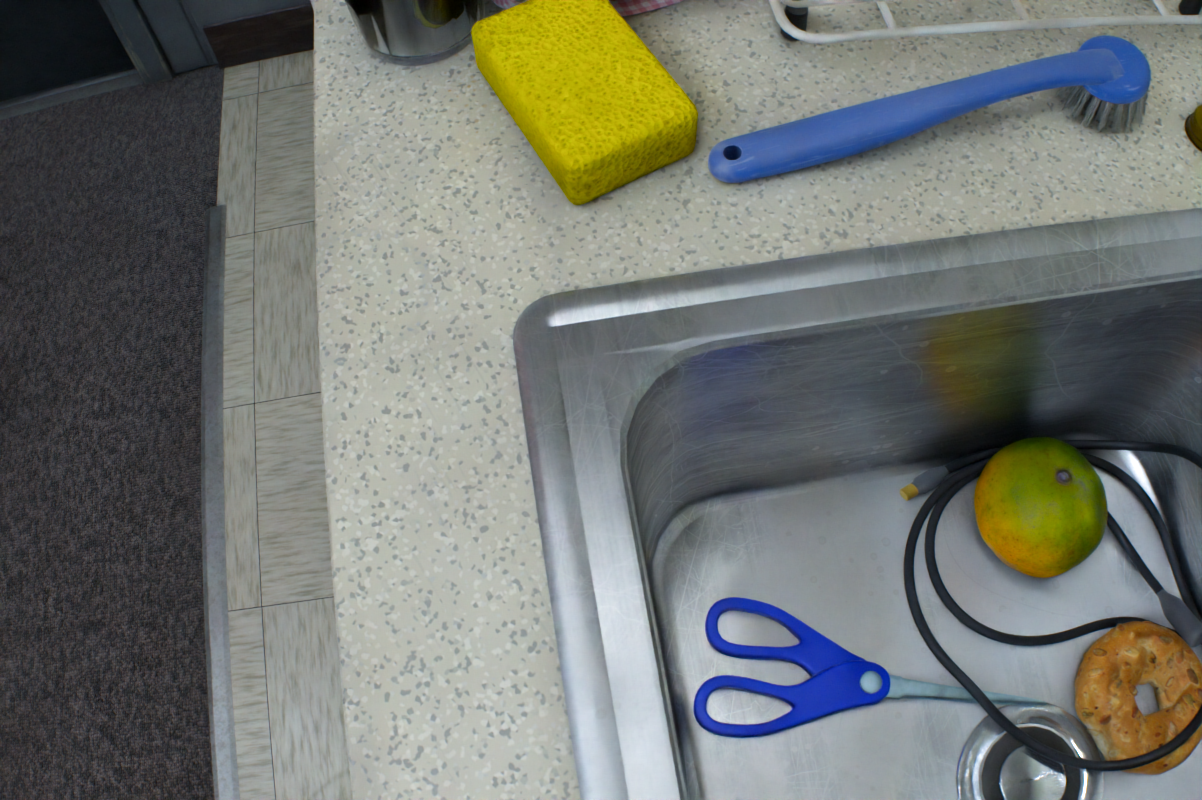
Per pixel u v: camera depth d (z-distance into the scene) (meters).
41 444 1.428
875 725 0.536
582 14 0.482
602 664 0.386
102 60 1.681
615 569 0.402
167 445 1.420
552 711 0.382
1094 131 0.489
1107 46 0.468
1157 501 0.577
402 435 0.431
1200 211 0.463
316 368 1.462
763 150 0.468
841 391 0.498
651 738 0.374
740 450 0.541
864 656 0.552
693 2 0.530
